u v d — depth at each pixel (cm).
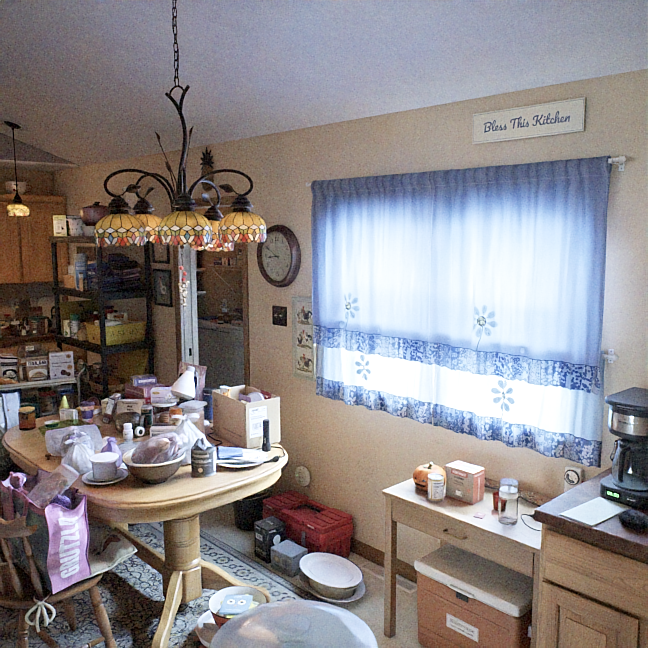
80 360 517.1
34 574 249.9
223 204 445.2
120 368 563.7
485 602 269.8
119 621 315.5
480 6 230.9
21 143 564.1
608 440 267.8
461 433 312.8
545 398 278.9
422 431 338.5
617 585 206.3
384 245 332.4
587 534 210.7
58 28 328.4
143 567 366.1
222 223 233.5
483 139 294.6
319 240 368.2
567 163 258.3
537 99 276.2
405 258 323.3
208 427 368.4
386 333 335.8
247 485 297.7
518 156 285.0
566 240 263.6
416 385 330.8
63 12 310.0
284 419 420.5
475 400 306.2
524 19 232.3
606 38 231.9
